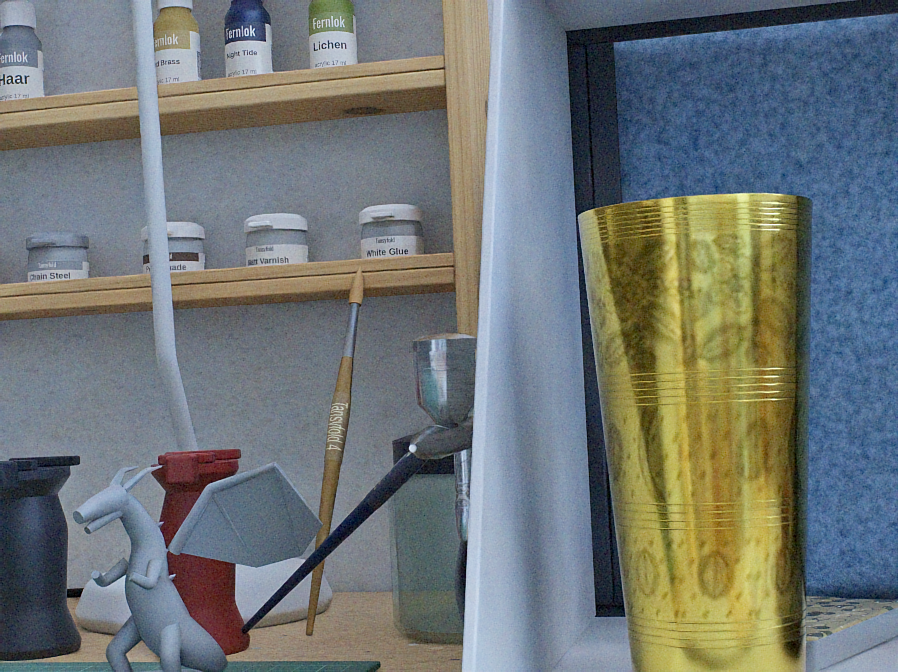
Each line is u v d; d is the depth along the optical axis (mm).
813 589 602
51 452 829
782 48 606
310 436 792
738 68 610
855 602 543
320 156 794
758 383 406
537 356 506
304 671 548
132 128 788
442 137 777
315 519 507
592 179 618
